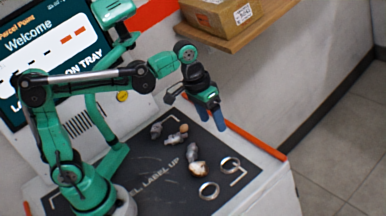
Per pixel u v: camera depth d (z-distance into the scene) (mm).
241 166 752
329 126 1656
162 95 1137
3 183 946
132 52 1087
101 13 769
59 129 623
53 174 633
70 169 638
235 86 1337
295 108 1572
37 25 825
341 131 1590
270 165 722
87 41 898
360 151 1432
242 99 1371
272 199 715
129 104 1004
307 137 1661
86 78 571
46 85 582
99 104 956
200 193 721
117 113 990
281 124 1541
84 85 611
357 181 1305
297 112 1588
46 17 833
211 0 977
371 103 1647
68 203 840
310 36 1521
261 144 771
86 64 908
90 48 905
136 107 1018
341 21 1636
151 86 629
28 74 589
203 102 672
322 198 1318
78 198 652
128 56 974
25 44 818
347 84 1790
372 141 1445
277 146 1565
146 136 980
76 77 565
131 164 898
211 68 1258
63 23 857
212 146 846
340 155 1470
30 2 808
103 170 786
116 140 826
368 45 1840
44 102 576
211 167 786
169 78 1175
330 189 1338
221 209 670
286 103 1526
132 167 886
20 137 857
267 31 1368
